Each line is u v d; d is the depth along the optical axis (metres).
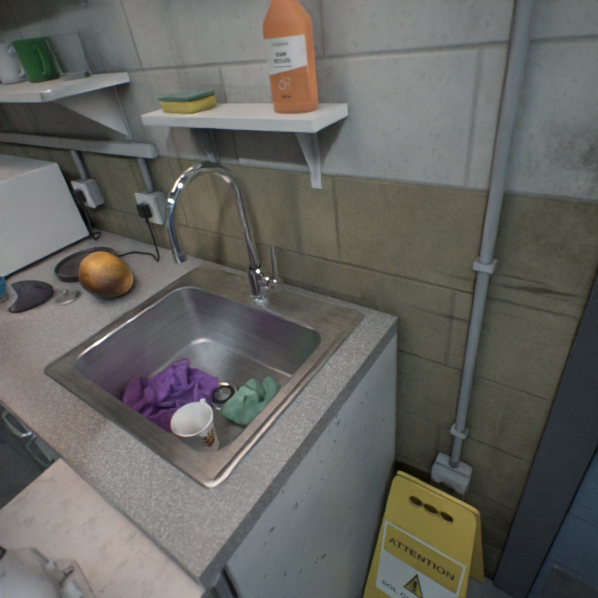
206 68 0.854
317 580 0.913
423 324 0.878
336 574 1.017
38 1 1.053
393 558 1.035
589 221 0.597
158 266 1.237
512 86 0.546
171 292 1.105
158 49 0.903
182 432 0.868
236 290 1.070
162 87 0.957
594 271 0.629
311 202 0.880
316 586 0.918
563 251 0.639
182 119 0.816
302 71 0.656
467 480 1.006
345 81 0.698
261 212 0.986
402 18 0.599
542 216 0.630
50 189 1.329
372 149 0.735
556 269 0.660
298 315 0.950
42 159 1.510
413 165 0.706
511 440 0.906
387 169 0.738
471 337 0.795
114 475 0.670
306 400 0.746
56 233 1.378
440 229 0.740
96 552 0.621
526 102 0.566
